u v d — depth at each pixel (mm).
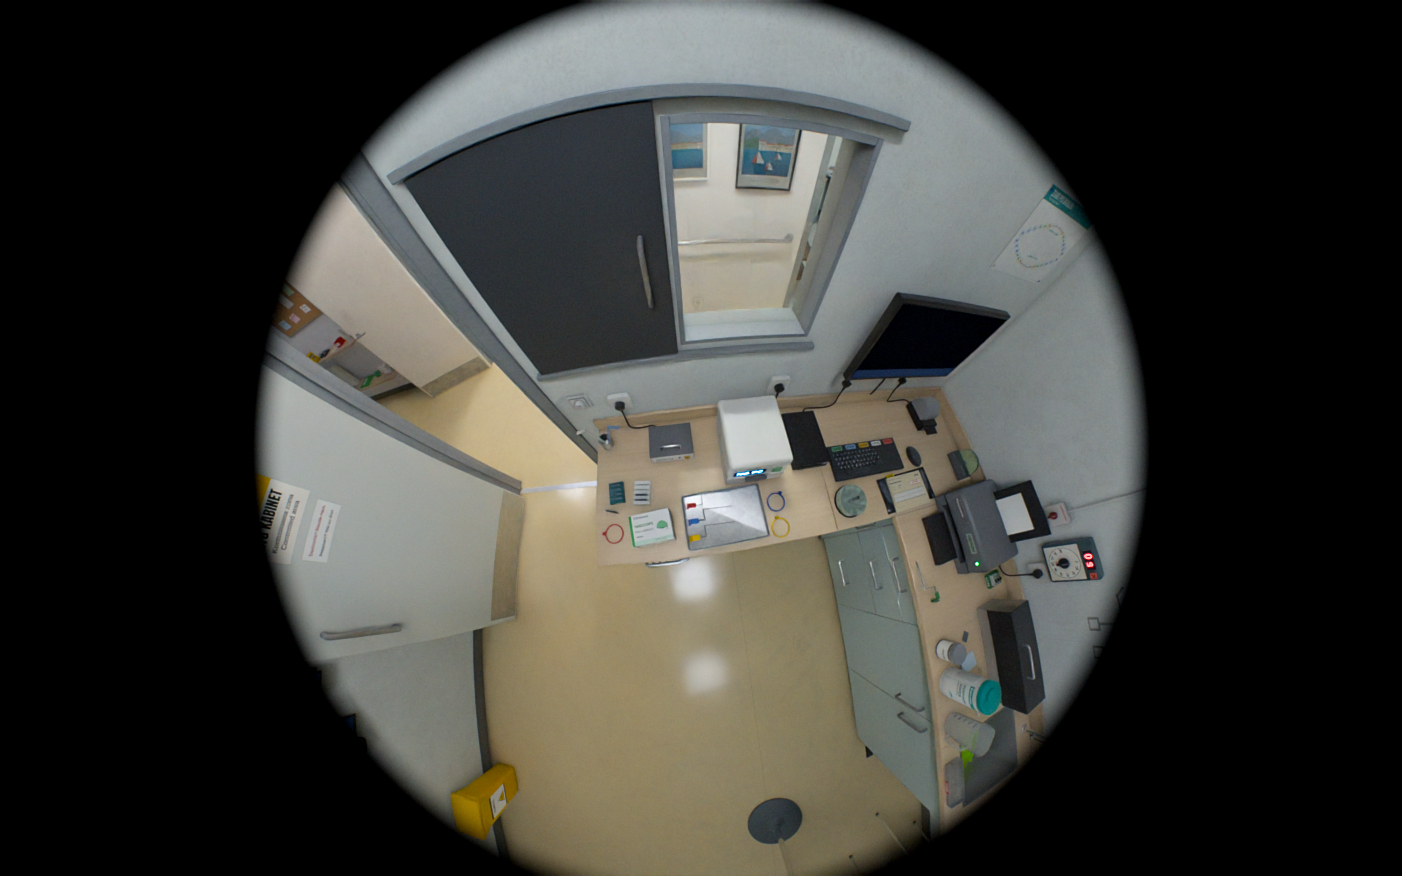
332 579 457
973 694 466
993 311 501
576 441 1106
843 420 1057
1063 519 506
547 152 249
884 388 1041
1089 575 389
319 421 477
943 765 465
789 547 1676
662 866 746
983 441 863
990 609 639
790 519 888
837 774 1013
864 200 365
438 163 203
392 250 1106
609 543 857
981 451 877
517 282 428
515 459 1955
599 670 1344
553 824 837
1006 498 698
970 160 253
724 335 696
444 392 2299
